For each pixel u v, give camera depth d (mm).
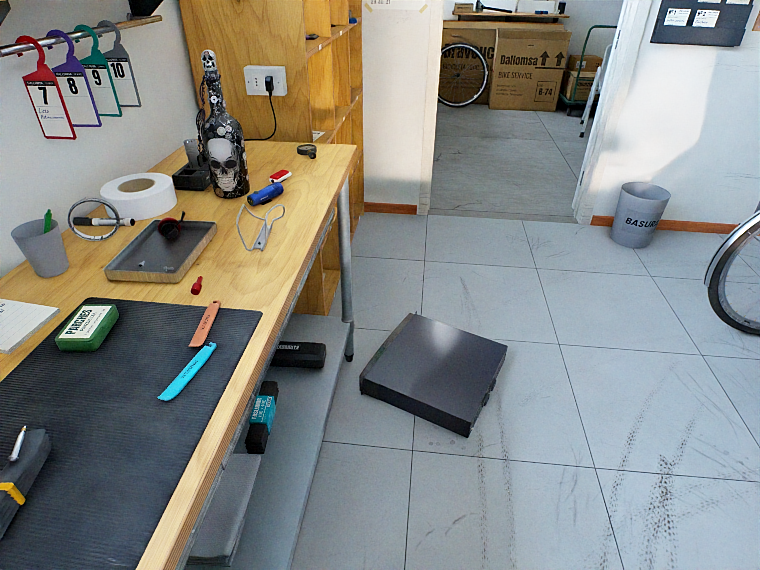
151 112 1305
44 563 436
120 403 601
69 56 879
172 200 1078
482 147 4146
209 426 576
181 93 1455
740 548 1301
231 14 1366
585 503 1422
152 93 1302
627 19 2354
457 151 4053
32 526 466
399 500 1432
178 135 1458
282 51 1410
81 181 1056
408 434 1634
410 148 2805
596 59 5017
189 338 706
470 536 1340
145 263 879
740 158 2601
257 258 901
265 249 929
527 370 1891
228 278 845
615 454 1566
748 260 2601
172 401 605
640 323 2139
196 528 641
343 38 2083
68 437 556
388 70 2567
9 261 880
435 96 2617
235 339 705
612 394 1786
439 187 3407
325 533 1346
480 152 4037
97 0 1056
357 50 2465
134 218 1025
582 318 2168
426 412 1659
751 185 2679
